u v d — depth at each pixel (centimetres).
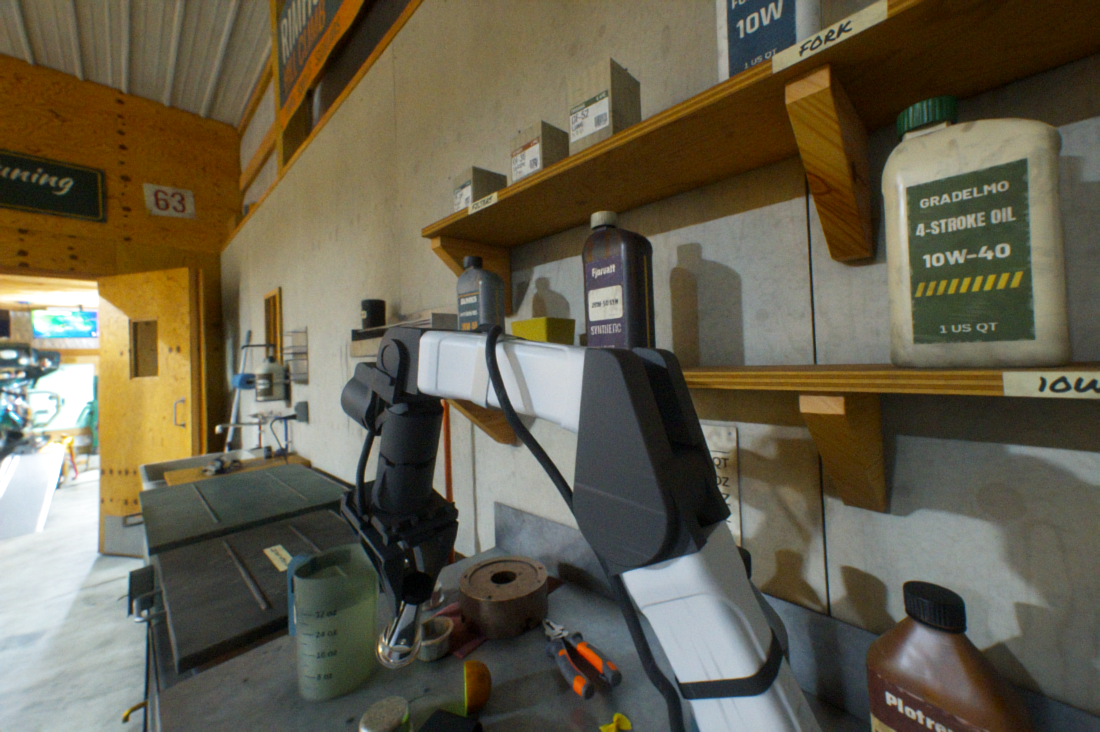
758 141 54.2
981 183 35.0
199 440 319.4
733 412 65.3
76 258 340.4
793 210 59.1
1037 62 42.2
